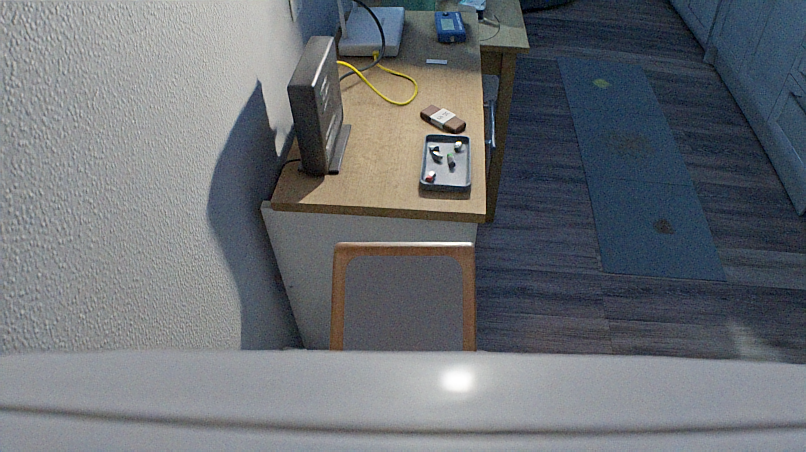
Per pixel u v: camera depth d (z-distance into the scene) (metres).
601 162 2.047
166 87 0.558
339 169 0.854
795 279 1.568
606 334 1.547
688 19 2.677
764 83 1.930
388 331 0.173
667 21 2.882
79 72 0.408
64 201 0.410
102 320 0.476
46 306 0.395
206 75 0.652
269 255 0.968
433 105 0.933
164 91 0.555
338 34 1.180
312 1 1.104
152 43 0.517
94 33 0.419
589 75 2.479
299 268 0.966
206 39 0.638
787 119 1.764
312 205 0.819
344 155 0.884
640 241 1.762
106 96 0.452
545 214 1.897
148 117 0.529
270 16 0.858
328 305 1.048
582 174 2.018
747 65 2.059
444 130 0.904
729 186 1.901
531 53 2.659
